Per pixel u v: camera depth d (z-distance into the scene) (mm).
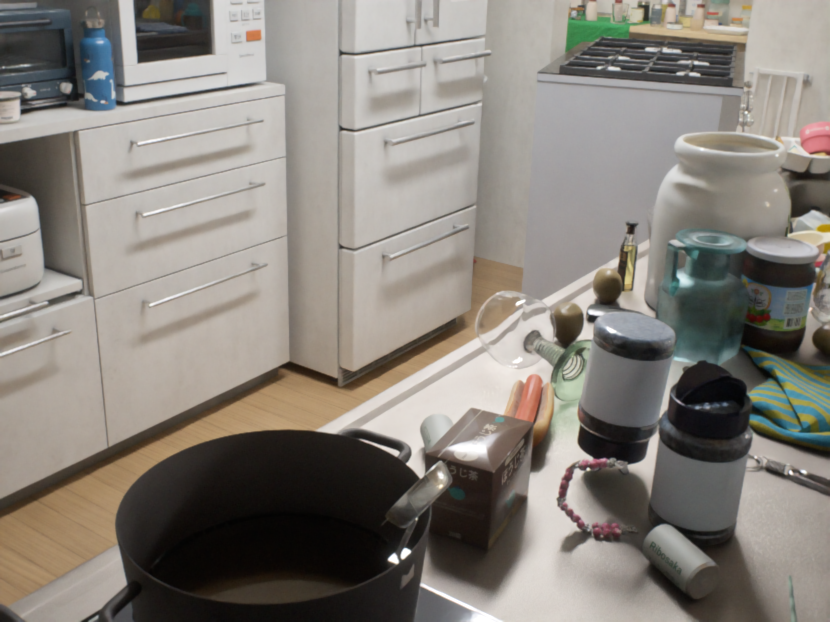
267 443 730
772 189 1261
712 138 1363
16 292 2250
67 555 2197
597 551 834
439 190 3092
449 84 2997
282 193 2825
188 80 2492
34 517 2330
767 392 1083
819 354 1235
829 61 3193
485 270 4062
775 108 4468
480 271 4048
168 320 2580
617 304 1376
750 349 1208
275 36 2750
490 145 4027
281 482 741
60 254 2380
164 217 2486
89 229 2307
